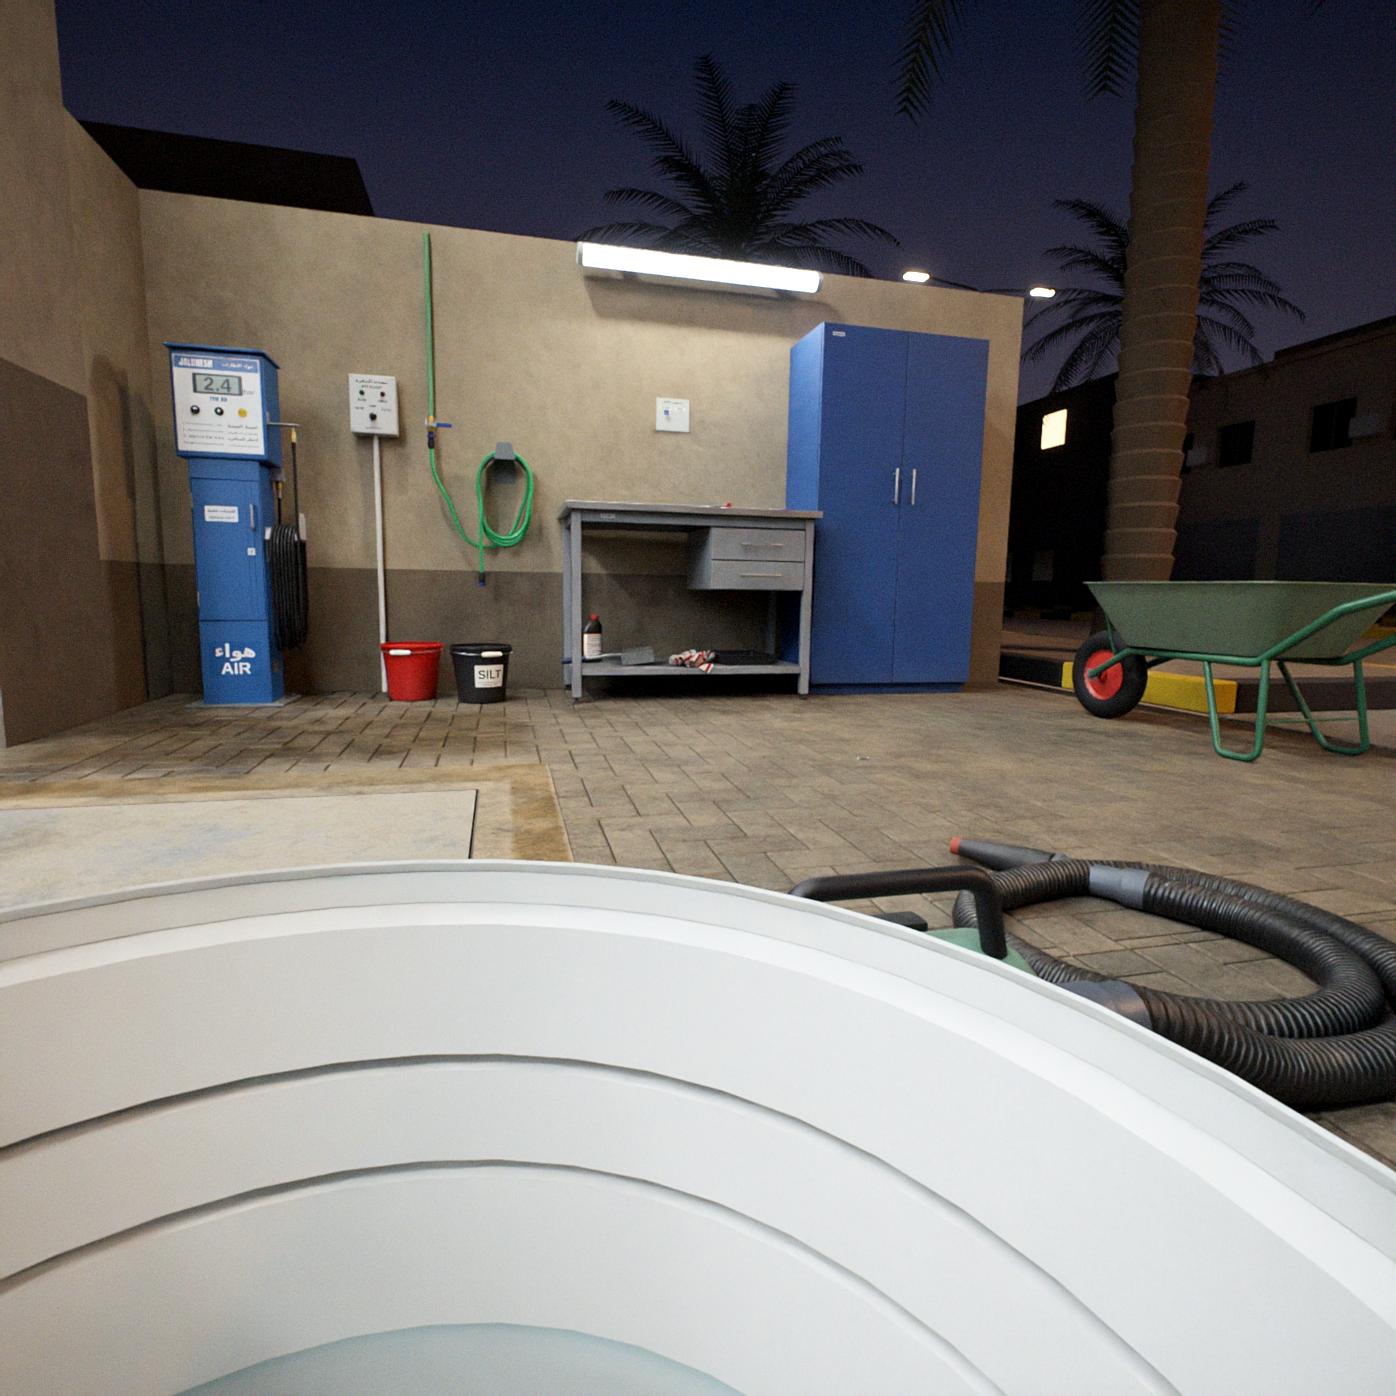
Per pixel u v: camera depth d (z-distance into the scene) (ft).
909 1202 0.563
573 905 0.702
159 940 0.633
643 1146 0.686
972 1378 0.534
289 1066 0.670
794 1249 0.635
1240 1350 0.382
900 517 13.085
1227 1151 0.407
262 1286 0.679
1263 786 7.332
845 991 0.590
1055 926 4.146
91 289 9.867
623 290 12.985
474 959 0.692
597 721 10.276
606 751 8.394
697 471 13.676
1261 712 8.287
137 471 11.044
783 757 8.251
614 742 8.899
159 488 11.751
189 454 10.474
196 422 10.433
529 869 0.700
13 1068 0.576
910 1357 0.567
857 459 12.767
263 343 11.831
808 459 13.021
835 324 12.384
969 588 13.569
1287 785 7.397
